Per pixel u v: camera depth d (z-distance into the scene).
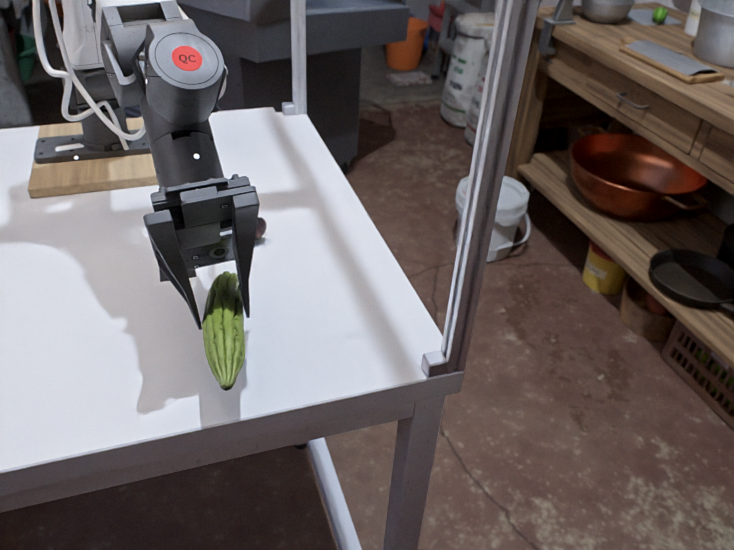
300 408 0.576
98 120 0.878
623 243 2.032
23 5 2.985
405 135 3.190
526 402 1.788
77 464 0.529
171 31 0.493
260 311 0.679
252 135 1.029
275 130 1.048
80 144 0.917
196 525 1.443
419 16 4.402
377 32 2.226
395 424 1.703
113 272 0.721
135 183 0.872
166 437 0.544
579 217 2.150
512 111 0.456
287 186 0.899
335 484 1.296
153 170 0.886
